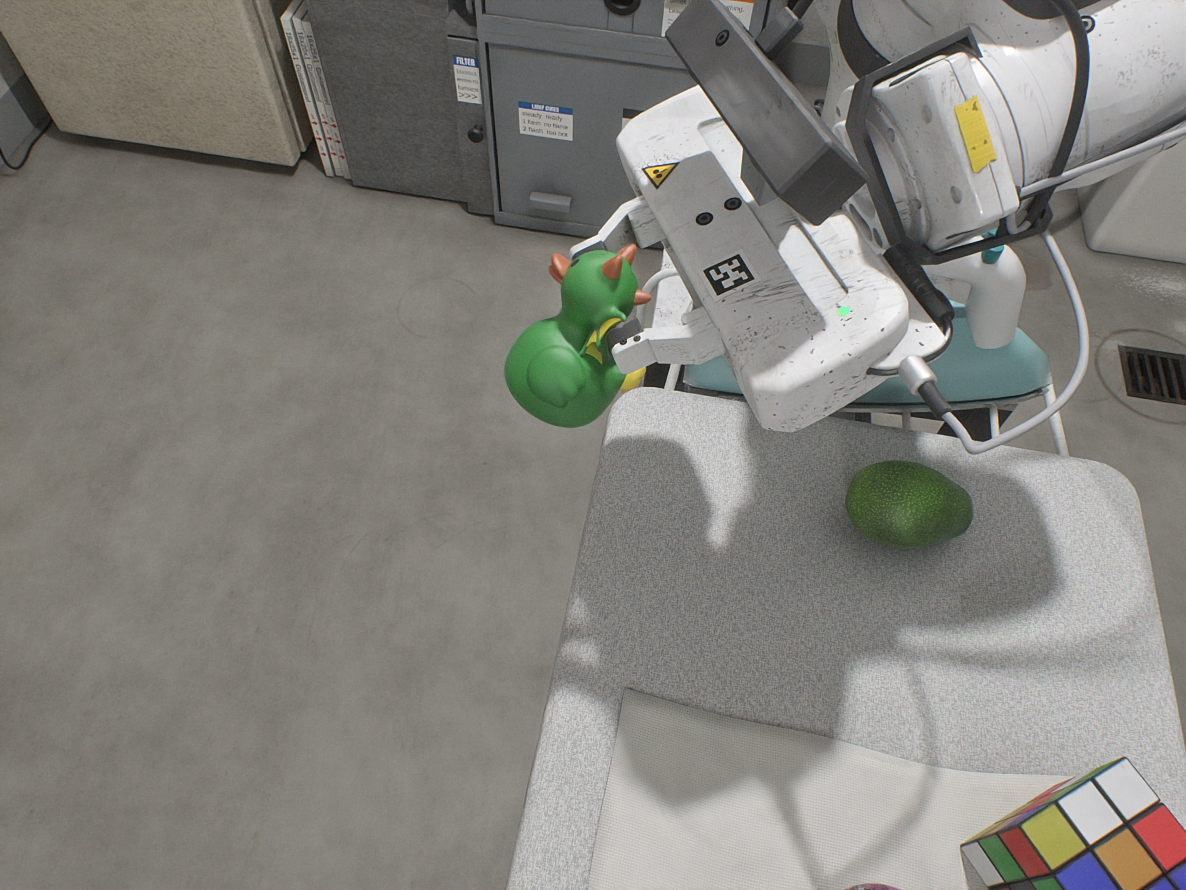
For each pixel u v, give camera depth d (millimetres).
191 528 1530
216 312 1806
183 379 1709
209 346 1756
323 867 1240
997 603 545
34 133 2105
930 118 322
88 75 1883
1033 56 358
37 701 1359
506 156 1797
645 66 1564
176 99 1893
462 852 1255
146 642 1415
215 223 1950
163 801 1283
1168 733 502
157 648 1410
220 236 1928
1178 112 349
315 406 1681
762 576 551
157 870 1233
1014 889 429
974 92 313
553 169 1802
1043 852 398
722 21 353
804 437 610
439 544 1525
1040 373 635
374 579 1485
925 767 487
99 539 1514
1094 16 353
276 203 1991
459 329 1797
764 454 602
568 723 497
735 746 491
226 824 1268
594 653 520
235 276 1863
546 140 1743
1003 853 426
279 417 1665
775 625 533
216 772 1307
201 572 1485
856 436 612
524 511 1565
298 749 1328
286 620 1441
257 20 1732
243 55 1762
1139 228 1894
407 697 1376
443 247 1926
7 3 1765
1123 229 1904
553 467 1618
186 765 1311
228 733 1339
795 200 312
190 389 1696
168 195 1997
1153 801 412
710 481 589
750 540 565
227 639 1421
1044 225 376
